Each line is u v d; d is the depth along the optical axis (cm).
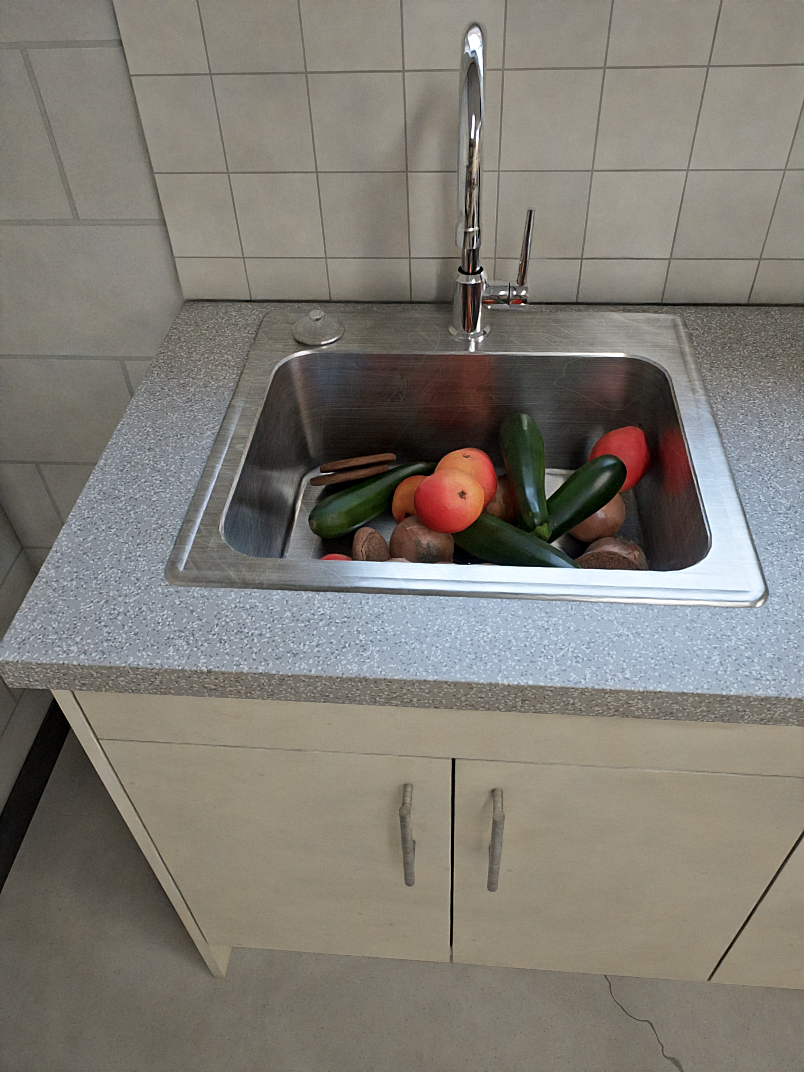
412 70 90.7
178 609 73.1
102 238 108.3
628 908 103.6
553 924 109.1
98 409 128.2
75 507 83.3
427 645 69.2
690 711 66.7
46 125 98.8
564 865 96.8
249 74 92.3
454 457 94.7
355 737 81.1
